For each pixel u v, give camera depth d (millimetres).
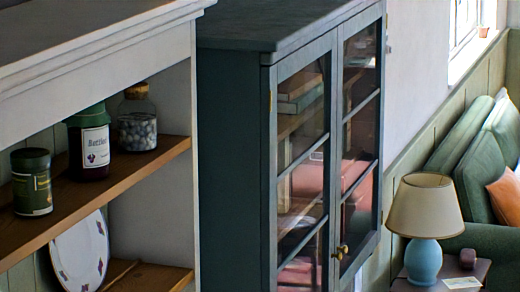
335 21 2768
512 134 6379
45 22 1861
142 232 2426
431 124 5805
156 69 2136
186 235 2393
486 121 6266
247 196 2463
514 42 8400
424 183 4980
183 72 2300
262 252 2488
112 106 2373
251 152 2434
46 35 1752
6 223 1838
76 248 2273
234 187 2468
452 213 4784
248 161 2441
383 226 5066
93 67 1901
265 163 2432
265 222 2467
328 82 2818
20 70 1586
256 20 2572
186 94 2311
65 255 2232
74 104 1851
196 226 2390
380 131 3342
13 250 1724
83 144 2020
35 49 1649
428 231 4746
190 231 2387
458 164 5536
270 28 2477
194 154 2346
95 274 2307
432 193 4748
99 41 1834
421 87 5641
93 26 1820
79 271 2272
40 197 1853
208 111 2442
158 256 2428
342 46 2880
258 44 2345
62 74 1777
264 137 2417
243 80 2398
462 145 5873
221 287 2541
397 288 4903
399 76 5159
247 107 2410
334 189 2926
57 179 2059
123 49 1999
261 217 2467
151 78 2327
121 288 2307
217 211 2496
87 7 1999
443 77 6173
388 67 4943
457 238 5311
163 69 2167
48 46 1669
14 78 1602
